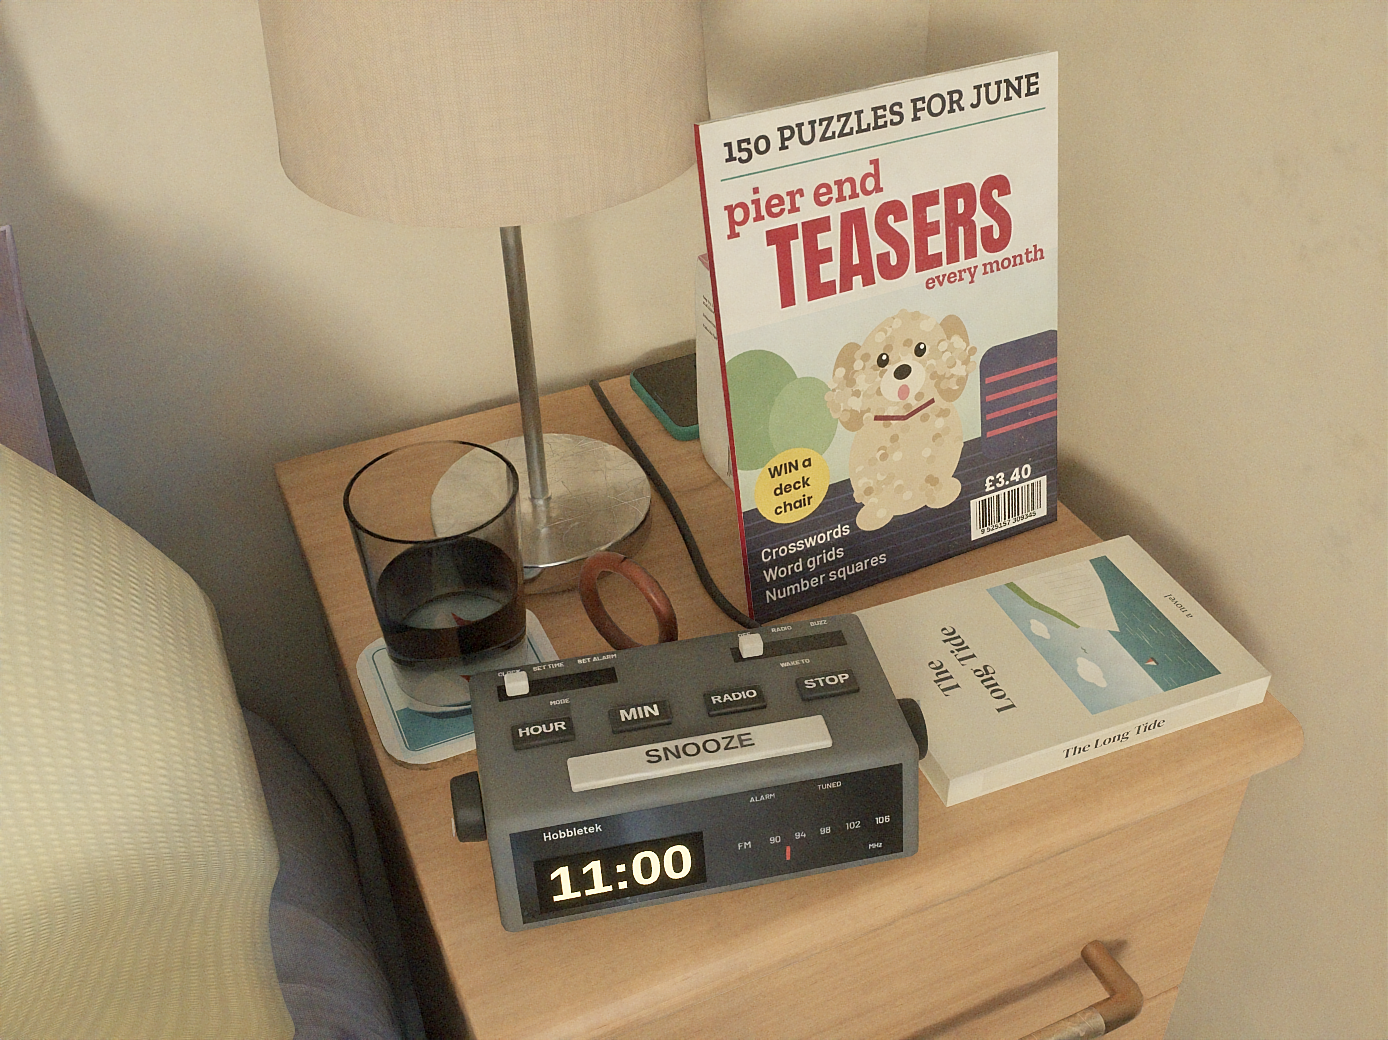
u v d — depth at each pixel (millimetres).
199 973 436
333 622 678
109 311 721
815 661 565
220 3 660
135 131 676
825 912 542
